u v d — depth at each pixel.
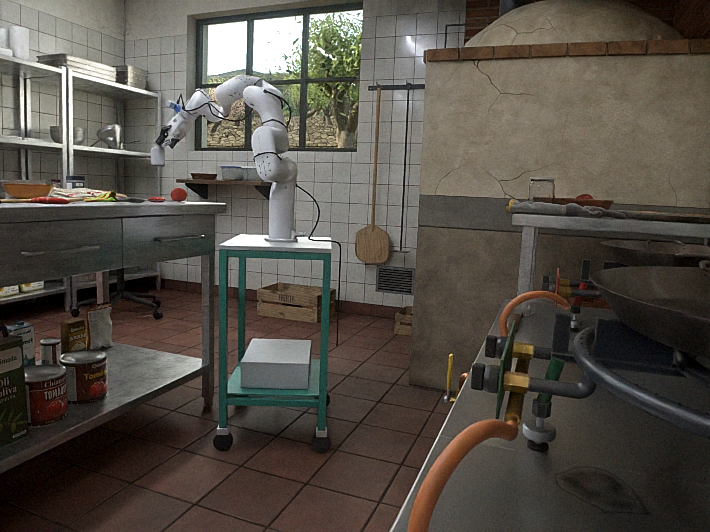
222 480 1.673
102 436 1.918
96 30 4.300
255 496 1.591
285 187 1.920
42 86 3.887
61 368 1.642
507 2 2.754
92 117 4.358
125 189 4.775
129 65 4.172
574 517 0.529
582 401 0.847
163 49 4.456
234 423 2.088
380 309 3.992
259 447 1.902
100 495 1.546
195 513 1.489
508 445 0.686
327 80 4.077
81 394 1.709
